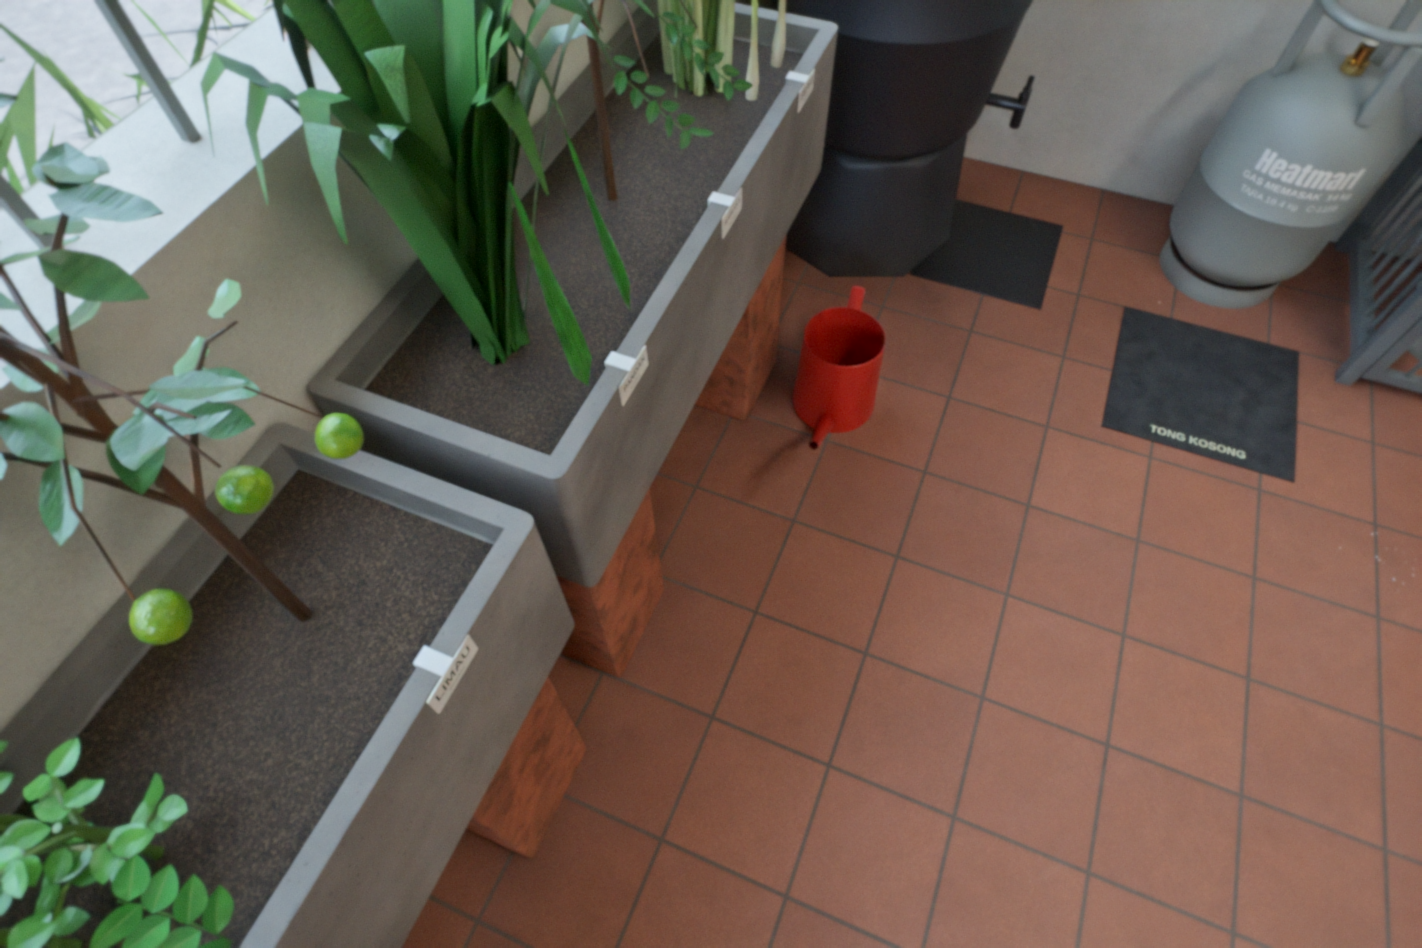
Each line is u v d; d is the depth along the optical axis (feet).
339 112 1.911
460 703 2.269
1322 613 4.607
